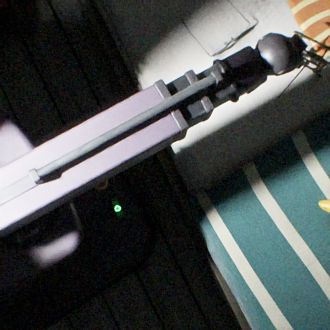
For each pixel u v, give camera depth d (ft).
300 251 4.618
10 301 3.673
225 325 6.380
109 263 5.447
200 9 4.694
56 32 6.446
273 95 4.697
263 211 4.608
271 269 4.591
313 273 4.615
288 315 4.566
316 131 4.630
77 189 2.922
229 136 4.648
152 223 5.524
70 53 6.443
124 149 2.903
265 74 3.069
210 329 6.422
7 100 6.413
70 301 5.399
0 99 6.355
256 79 3.054
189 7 4.688
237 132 4.655
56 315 5.358
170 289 6.361
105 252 5.451
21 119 6.357
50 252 3.348
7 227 2.864
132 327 6.305
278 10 4.745
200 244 5.270
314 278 4.613
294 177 4.648
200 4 4.697
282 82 4.710
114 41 5.199
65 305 5.394
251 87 3.086
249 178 4.523
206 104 2.968
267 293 4.580
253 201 4.582
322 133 4.645
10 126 3.379
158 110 2.834
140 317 6.318
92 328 6.273
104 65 6.463
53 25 6.449
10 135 3.373
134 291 6.331
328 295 4.612
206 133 4.636
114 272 5.445
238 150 4.647
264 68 3.063
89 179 2.884
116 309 6.305
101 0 4.776
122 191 5.498
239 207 4.558
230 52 4.693
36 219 3.186
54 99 6.398
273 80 4.705
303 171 4.657
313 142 4.643
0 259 3.325
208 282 6.396
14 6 5.671
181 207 5.335
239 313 5.250
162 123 2.925
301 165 4.652
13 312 3.599
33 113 6.371
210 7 4.702
